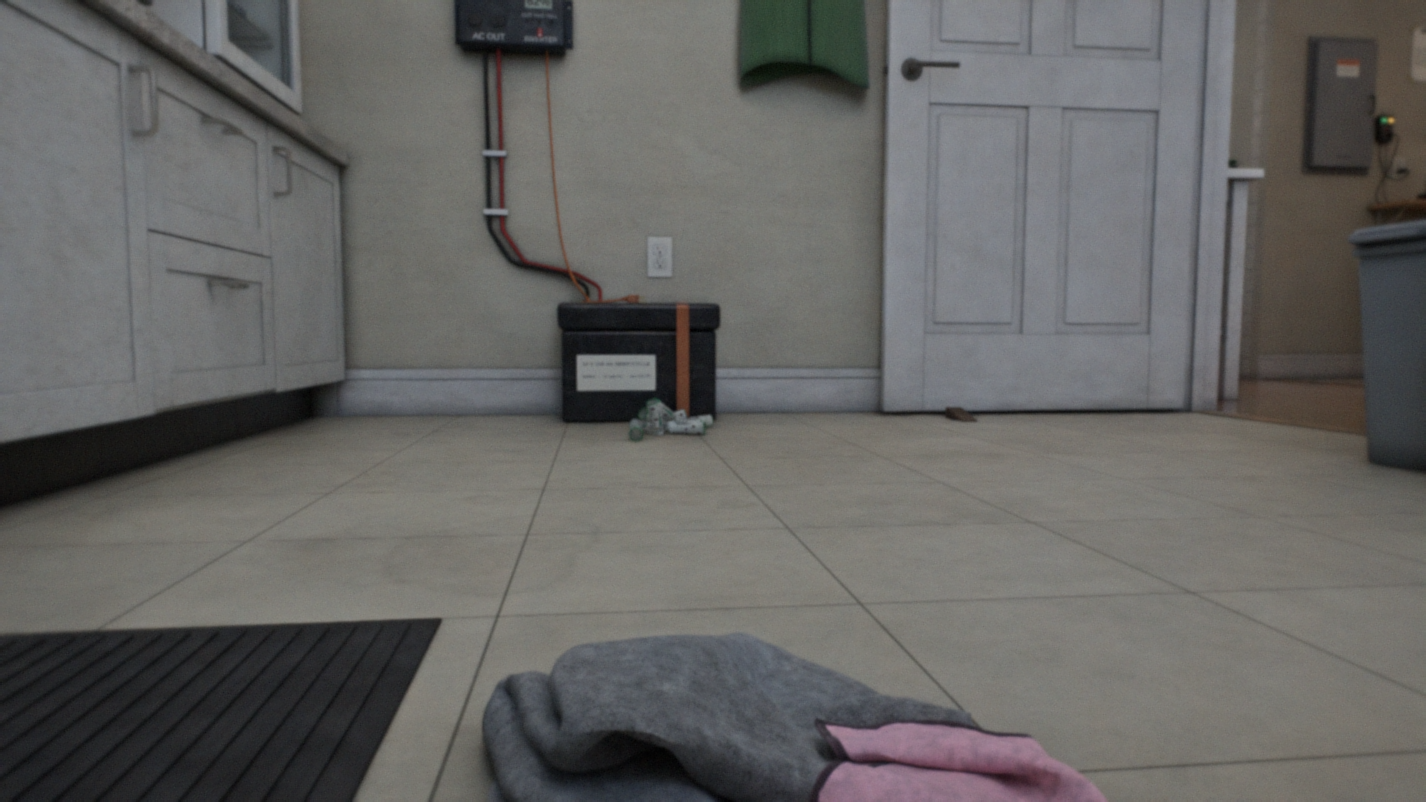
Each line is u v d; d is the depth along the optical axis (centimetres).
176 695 57.1
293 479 143.2
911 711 51.8
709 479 144.1
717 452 176.9
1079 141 258.8
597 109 255.4
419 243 252.5
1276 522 112.1
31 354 113.2
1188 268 265.5
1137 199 262.2
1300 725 53.9
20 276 111.2
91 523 109.9
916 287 256.1
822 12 248.6
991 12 252.7
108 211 131.2
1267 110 464.2
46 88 116.7
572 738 40.3
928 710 51.9
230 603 77.6
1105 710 56.0
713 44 257.8
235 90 170.4
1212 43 264.0
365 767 47.8
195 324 159.4
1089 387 264.8
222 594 80.3
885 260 255.3
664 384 235.8
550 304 258.1
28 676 60.2
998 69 254.0
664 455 172.4
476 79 250.8
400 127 249.4
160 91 147.3
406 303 253.3
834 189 265.3
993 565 91.0
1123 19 257.5
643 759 44.1
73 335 122.3
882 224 267.8
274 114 190.5
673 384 236.0
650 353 234.7
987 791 41.7
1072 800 40.4
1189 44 260.1
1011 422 238.3
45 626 71.5
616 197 257.9
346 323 251.8
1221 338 322.6
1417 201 449.0
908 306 256.3
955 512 117.9
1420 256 150.7
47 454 129.6
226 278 172.7
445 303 254.6
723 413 263.2
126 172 135.7
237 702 56.1
